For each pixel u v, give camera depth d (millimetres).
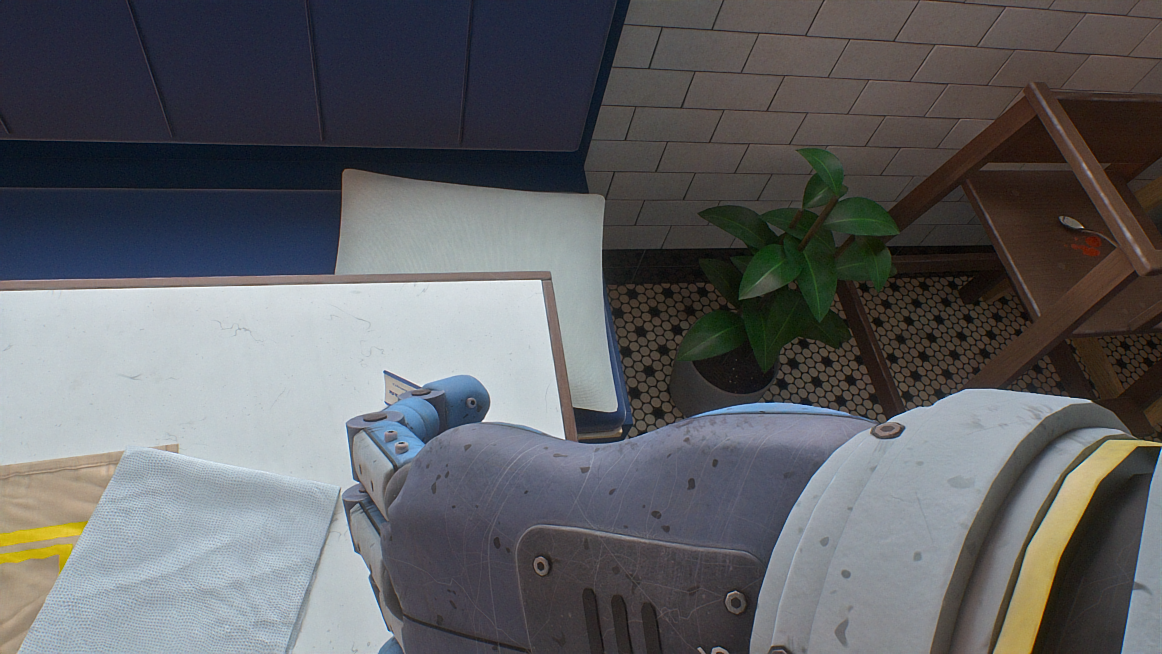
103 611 561
